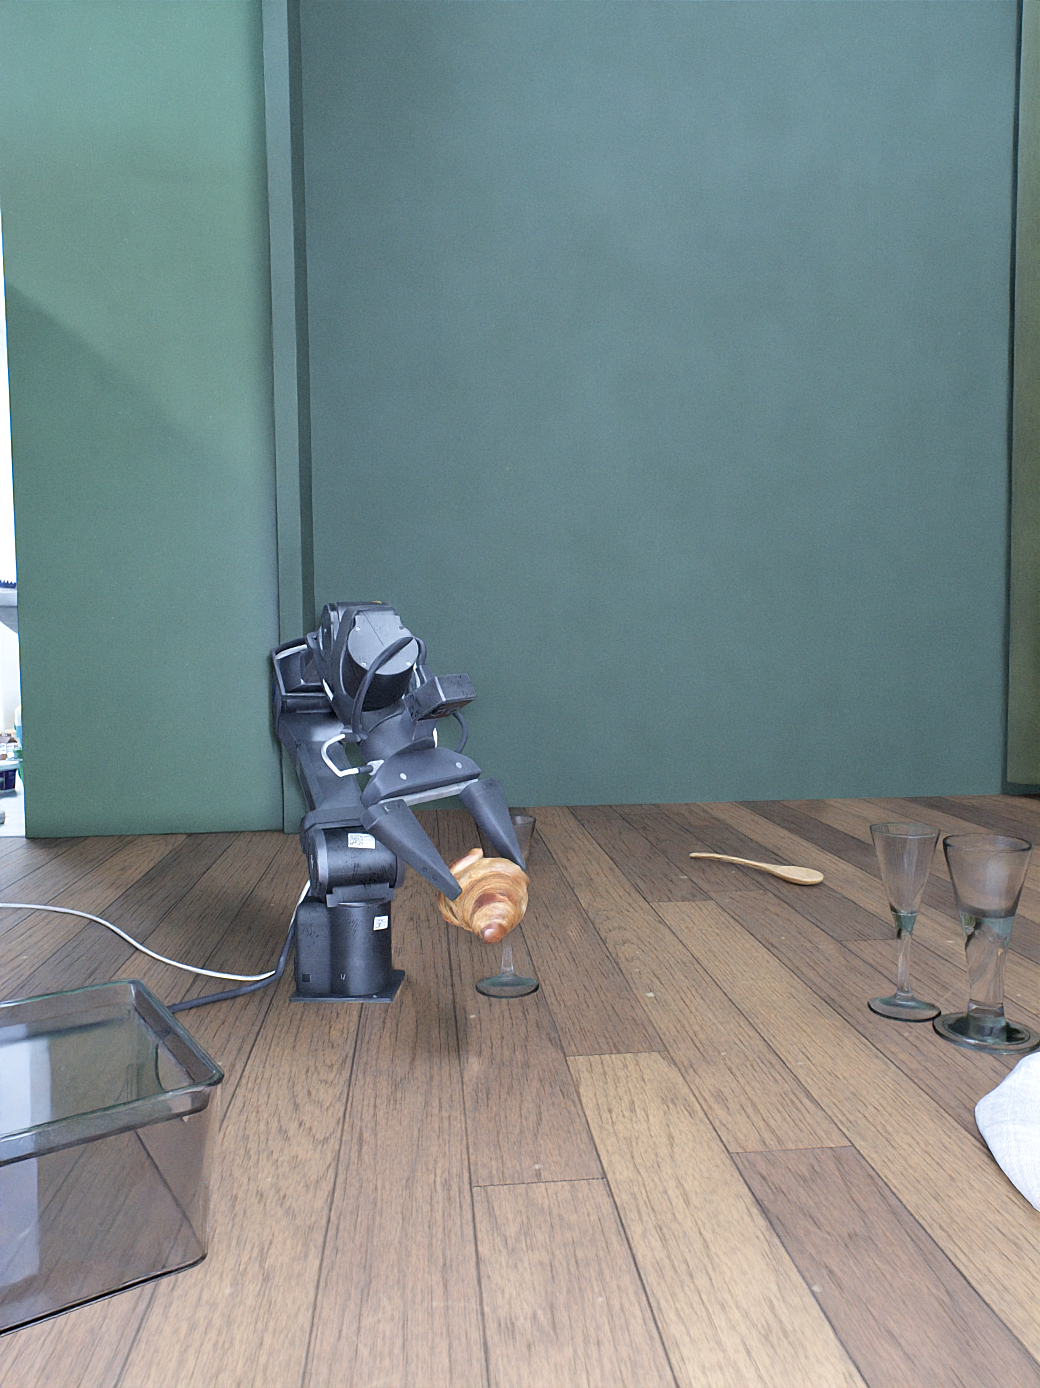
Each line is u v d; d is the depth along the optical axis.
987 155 1.990
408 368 1.897
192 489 1.706
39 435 1.678
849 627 2.009
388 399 1.896
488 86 1.888
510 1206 0.600
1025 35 1.947
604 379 1.936
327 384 1.884
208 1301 0.520
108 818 1.718
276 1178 0.634
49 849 1.621
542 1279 0.533
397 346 1.893
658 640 1.971
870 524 2.003
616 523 1.951
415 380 1.900
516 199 1.903
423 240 1.889
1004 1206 0.598
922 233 1.985
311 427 1.885
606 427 1.940
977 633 2.036
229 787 1.736
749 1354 0.478
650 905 1.249
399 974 0.993
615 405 1.940
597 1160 0.651
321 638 0.958
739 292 1.954
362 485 1.899
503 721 1.948
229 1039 0.851
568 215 1.914
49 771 1.705
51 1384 0.466
